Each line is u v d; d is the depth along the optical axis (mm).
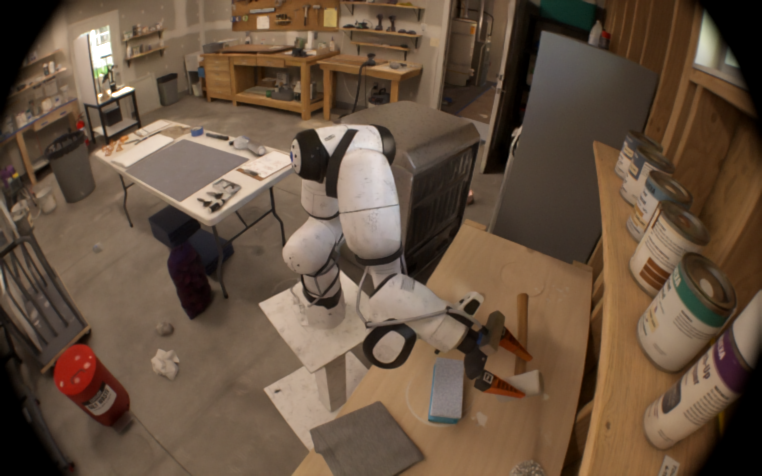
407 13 3733
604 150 906
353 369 1794
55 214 2647
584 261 1379
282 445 1425
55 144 2604
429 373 851
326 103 4434
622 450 251
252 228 2684
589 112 1057
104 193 2991
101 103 3386
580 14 2516
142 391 1497
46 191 2670
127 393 1452
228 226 2684
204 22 5234
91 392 1113
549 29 3054
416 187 1813
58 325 1533
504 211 1466
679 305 294
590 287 1119
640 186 612
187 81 5653
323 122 4517
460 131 1999
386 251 635
